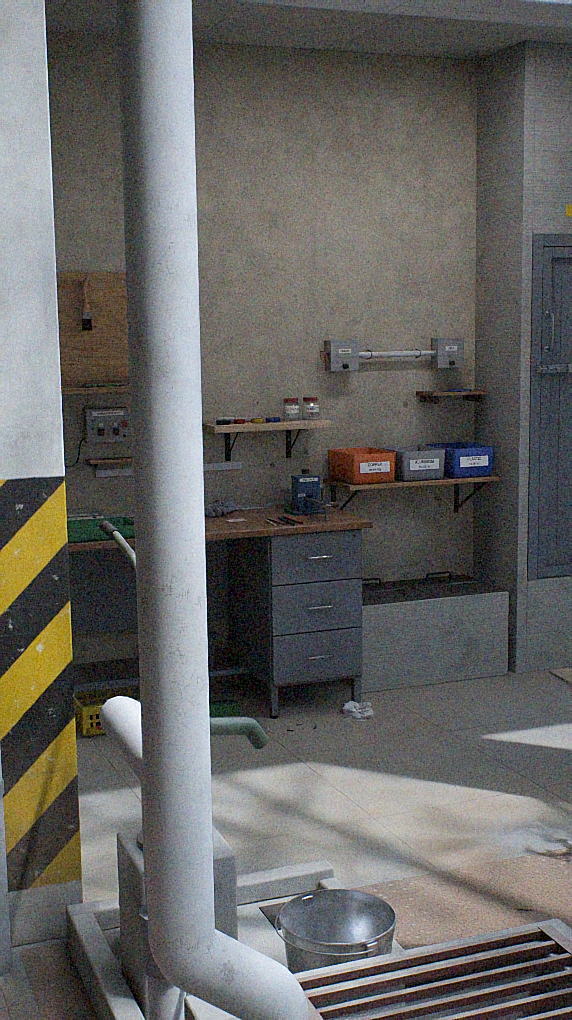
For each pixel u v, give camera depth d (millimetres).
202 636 1588
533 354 5312
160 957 1642
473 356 5665
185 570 1555
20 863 3121
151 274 1493
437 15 3434
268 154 5190
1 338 2922
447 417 5662
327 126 5264
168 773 1591
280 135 5197
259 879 3263
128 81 1470
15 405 2955
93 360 5039
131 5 1450
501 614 5444
